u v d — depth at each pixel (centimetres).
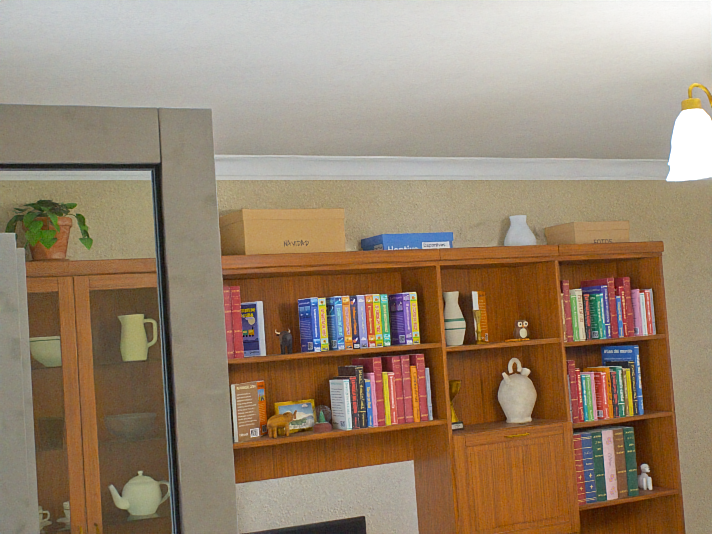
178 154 121.6
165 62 277.8
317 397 438.4
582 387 465.7
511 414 460.7
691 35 287.6
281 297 435.3
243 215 402.7
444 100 349.2
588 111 385.1
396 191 464.1
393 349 423.2
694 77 340.4
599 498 464.5
